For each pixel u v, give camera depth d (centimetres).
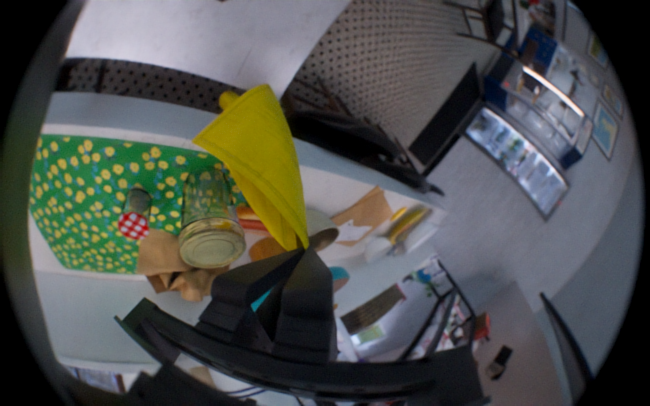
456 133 235.9
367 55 99.2
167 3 9.0
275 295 10.3
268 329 8.7
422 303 257.6
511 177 170.8
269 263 9.6
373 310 66.3
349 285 69.7
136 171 15.3
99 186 12.4
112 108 11.7
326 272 8.1
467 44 108.3
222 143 16.8
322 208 41.7
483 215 204.2
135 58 12.6
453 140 240.6
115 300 20.4
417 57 111.3
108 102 11.6
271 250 37.9
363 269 82.3
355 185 41.0
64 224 9.3
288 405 26.6
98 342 10.8
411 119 170.5
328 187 36.9
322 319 5.9
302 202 16.0
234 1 14.6
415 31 90.1
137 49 11.7
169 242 24.2
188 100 74.2
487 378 57.5
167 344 5.8
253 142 17.5
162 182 18.6
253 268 8.7
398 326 280.4
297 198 15.8
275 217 15.1
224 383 25.6
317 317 5.9
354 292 68.2
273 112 21.0
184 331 5.0
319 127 50.5
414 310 265.3
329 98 88.5
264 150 17.3
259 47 23.2
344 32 81.0
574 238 79.9
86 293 14.8
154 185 18.1
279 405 25.3
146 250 22.0
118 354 13.0
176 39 14.9
